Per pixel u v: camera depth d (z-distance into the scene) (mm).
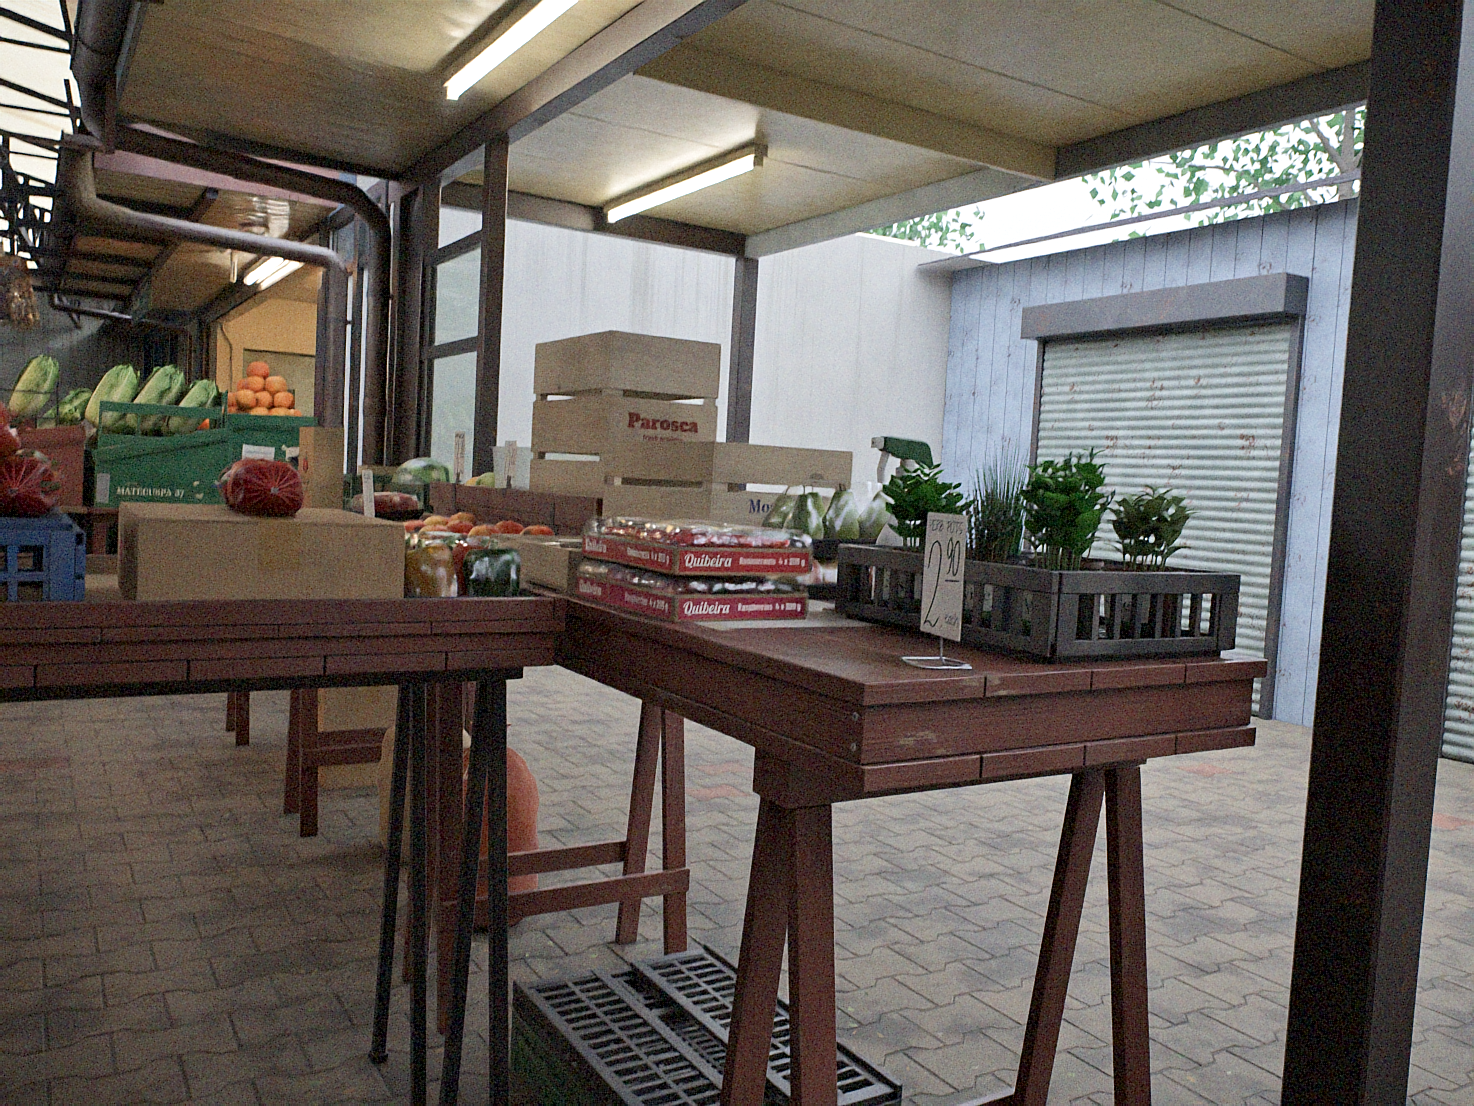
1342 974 1344
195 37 3435
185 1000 2292
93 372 14074
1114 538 6850
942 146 3696
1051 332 7068
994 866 3390
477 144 3967
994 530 1414
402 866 3120
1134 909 1474
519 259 6482
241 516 1440
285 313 10488
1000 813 3957
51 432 5164
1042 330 7130
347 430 5599
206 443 5479
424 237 4515
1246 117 3345
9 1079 1975
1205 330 6347
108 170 5170
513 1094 2012
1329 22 2829
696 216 5290
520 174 4708
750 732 1240
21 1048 2077
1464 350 1306
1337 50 2997
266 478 1442
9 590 1264
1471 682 5158
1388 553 1305
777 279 7380
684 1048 1880
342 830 3396
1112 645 1278
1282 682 5965
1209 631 1367
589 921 2808
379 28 3244
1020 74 3290
